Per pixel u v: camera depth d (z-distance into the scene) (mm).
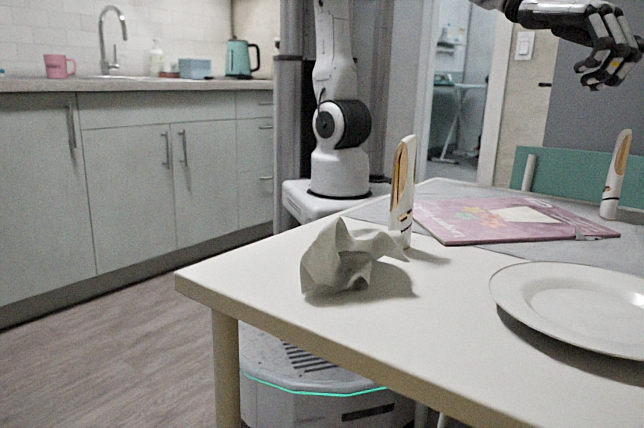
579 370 378
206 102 2264
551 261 549
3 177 1634
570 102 1177
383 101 1309
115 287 2136
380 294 499
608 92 1125
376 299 487
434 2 3551
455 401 351
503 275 511
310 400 1117
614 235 696
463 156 6050
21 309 1828
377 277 541
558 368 380
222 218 2490
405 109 3864
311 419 1131
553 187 1184
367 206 828
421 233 691
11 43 2075
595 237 680
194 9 2780
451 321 448
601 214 794
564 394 349
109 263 2018
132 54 2529
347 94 1154
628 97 1103
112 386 1489
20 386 1475
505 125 2153
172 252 2353
